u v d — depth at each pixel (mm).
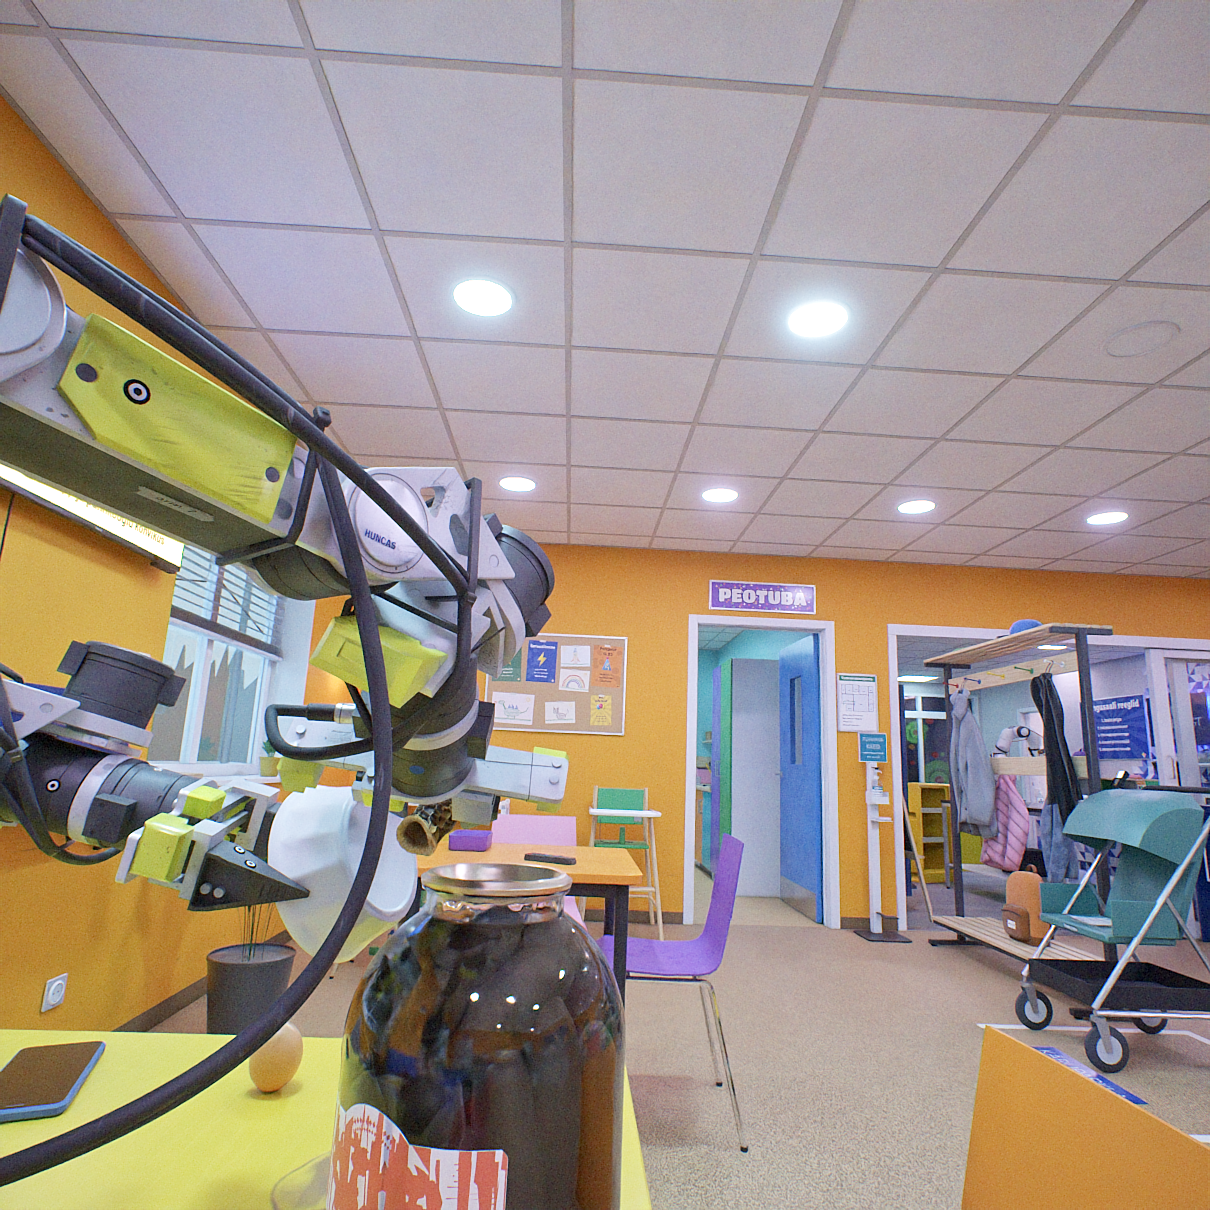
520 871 457
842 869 5167
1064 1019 3318
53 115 1929
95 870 2390
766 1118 2255
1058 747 3740
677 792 5224
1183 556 5213
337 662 309
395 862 515
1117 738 9466
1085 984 2843
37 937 2142
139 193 2187
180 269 2528
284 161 2046
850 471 4003
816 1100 2394
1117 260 2298
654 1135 2123
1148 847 2903
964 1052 2867
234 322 2832
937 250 2288
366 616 285
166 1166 535
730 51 1679
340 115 1890
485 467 4163
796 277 2446
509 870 459
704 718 9957
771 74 1731
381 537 309
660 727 5312
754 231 2243
